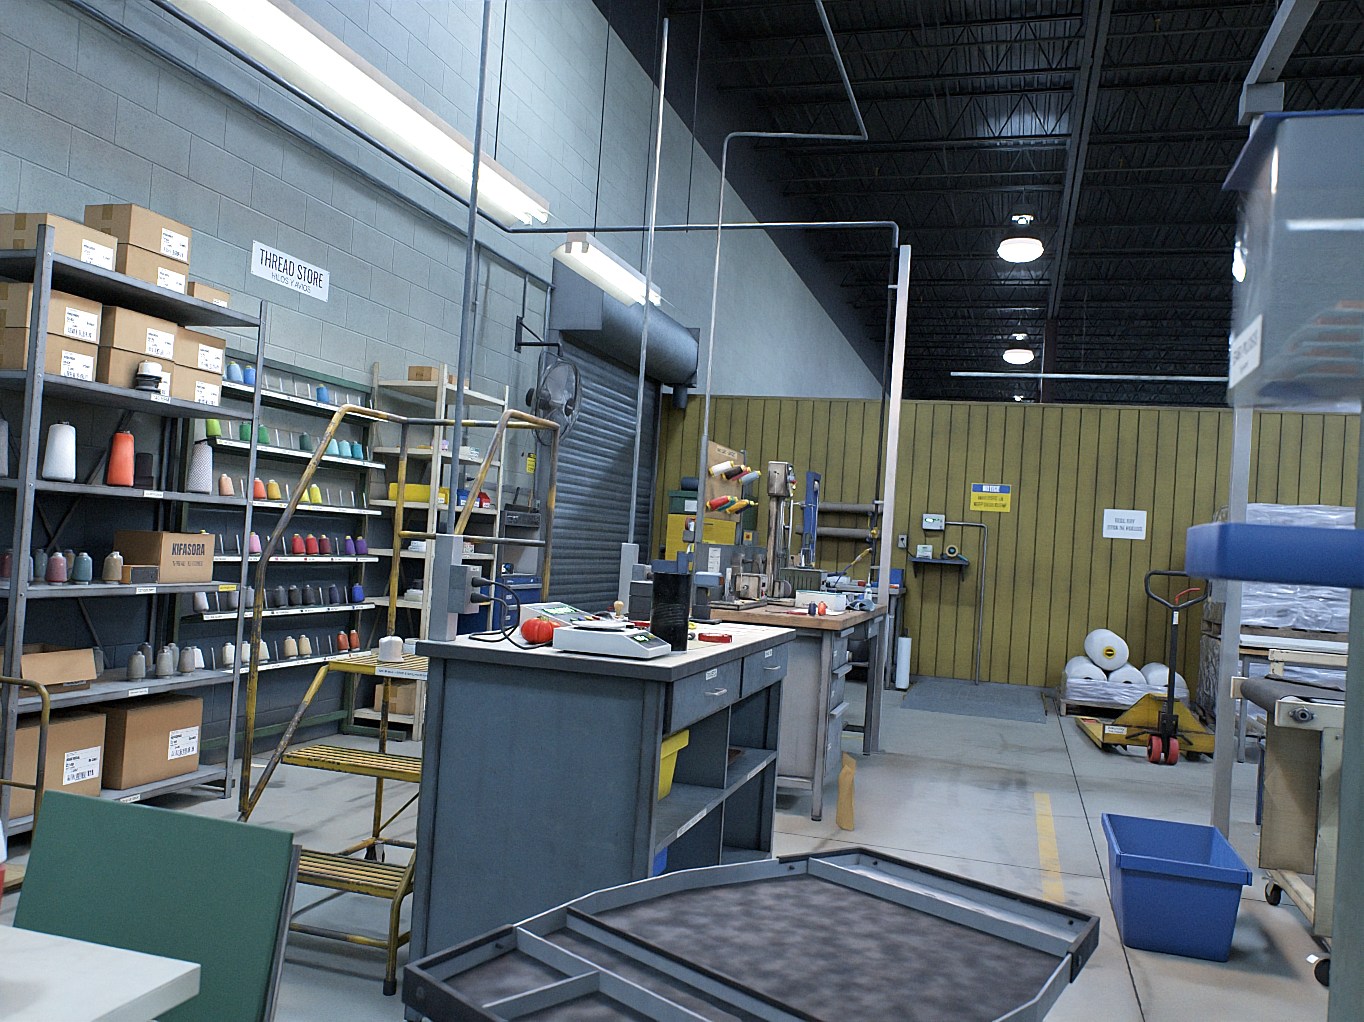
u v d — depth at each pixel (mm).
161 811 1444
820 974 1226
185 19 4518
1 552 3992
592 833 2498
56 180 4123
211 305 4297
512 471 7972
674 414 11029
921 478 10310
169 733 4322
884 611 6422
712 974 1154
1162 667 8957
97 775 3984
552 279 8426
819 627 4820
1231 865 3549
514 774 2558
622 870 2474
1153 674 8767
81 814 1478
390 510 6436
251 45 3414
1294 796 3905
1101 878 4227
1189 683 9588
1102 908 3854
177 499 4184
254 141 5150
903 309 6628
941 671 10192
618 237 9729
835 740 5108
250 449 4602
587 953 1242
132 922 1417
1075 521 9907
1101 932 3599
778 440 10724
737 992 1130
